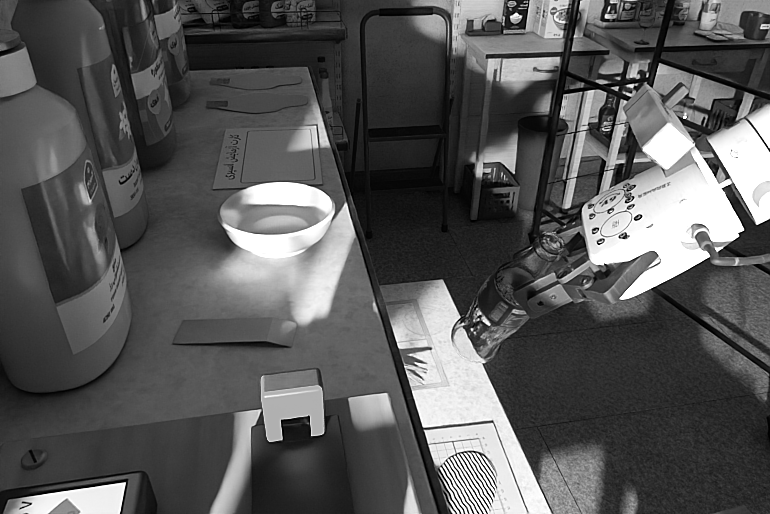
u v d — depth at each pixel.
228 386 0.280
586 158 3.339
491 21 2.737
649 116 0.430
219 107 0.586
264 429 0.231
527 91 2.989
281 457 0.220
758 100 3.184
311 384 0.215
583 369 2.097
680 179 0.455
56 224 0.239
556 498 1.668
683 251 0.441
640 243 0.444
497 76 2.561
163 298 0.334
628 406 1.958
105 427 0.258
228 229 0.354
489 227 2.901
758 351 2.196
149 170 0.469
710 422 1.910
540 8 2.717
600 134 2.996
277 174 0.465
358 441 0.232
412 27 2.767
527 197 3.010
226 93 0.626
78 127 0.253
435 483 0.239
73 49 0.310
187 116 0.568
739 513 0.840
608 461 1.775
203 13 2.193
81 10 0.314
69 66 0.311
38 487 0.189
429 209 3.037
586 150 3.311
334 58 2.715
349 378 0.286
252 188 0.398
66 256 0.245
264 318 0.316
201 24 2.211
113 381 0.281
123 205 0.359
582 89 2.383
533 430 1.866
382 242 2.764
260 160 0.486
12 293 0.239
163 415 0.264
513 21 2.728
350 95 2.882
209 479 0.217
